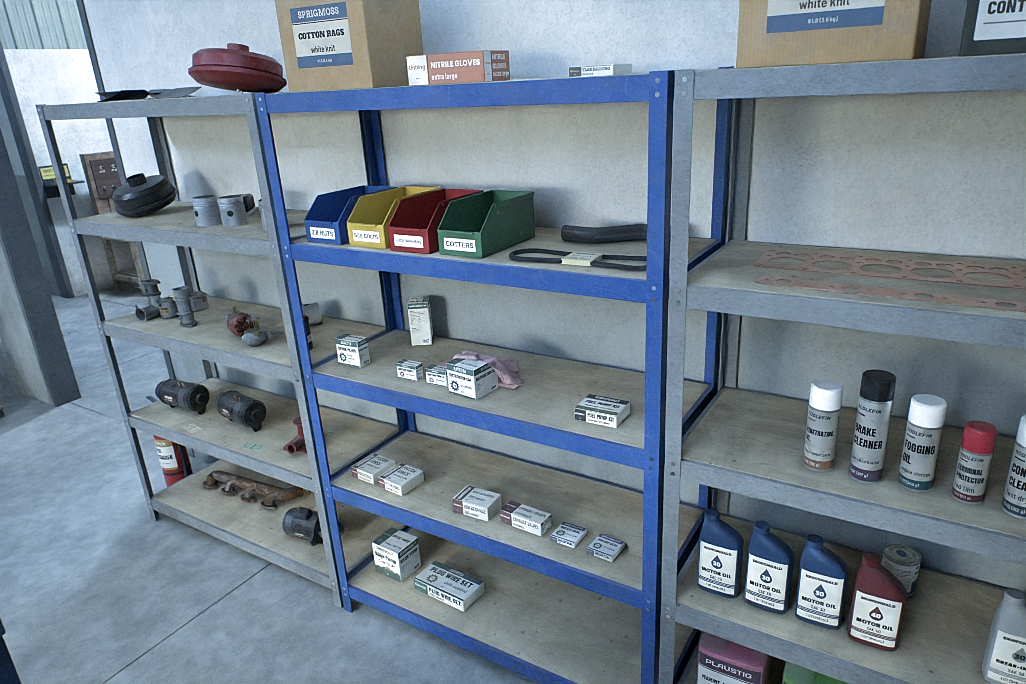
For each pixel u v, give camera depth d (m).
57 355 4.494
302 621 2.596
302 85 1.960
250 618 2.625
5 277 4.316
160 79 2.920
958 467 1.435
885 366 1.790
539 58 2.008
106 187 6.894
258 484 3.150
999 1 1.203
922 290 1.385
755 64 1.375
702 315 2.005
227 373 3.379
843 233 1.739
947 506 1.430
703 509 2.192
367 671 2.359
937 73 1.152
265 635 2.539
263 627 2.578
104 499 3.460
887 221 1.679
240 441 2.780
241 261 3.036
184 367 3.567
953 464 1.575
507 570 2.620
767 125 1.749
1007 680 1.508
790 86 1.272
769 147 1.763
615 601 2.437
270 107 1.982
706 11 1.736
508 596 2.489
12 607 2.752
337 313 2.821
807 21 1.303
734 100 1.725
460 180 2.292
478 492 2.256
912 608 1.753
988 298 1.320
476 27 2.080
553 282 1.678
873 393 1.452
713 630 1.769
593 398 1.909
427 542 2.805
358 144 2.470
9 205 4.146
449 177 2.311
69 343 5.720
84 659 2.476
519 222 1.946
